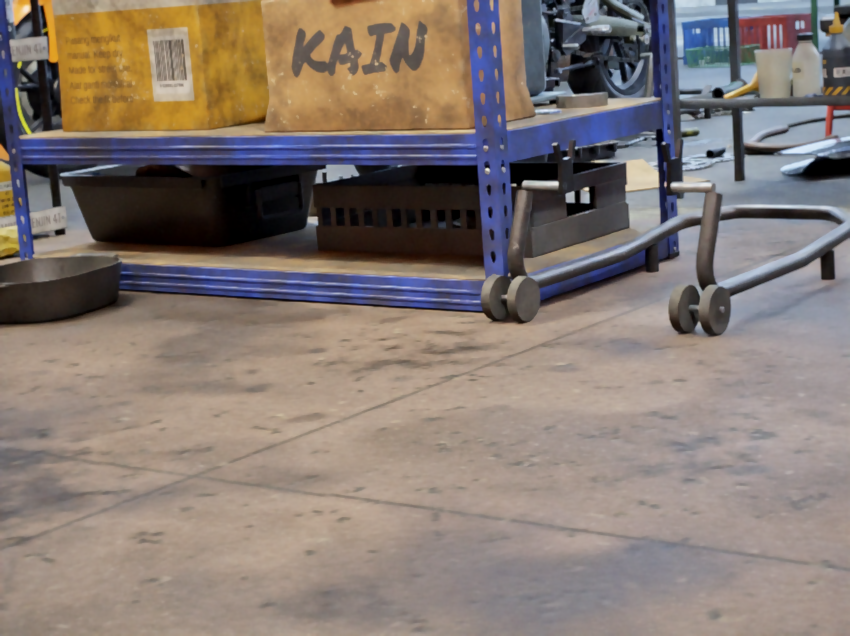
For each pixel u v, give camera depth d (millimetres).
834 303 2871
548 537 1788
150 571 1774
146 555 1826
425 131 3025
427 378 2546
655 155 5311
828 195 4154
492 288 2907
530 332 2819
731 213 3379
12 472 2196
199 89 3428
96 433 2365
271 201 3680
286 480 2068
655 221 3947
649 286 3146
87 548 1865
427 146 3006
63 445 2313
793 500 1849
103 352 2915
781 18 9576
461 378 2530
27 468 2210
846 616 1516
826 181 4411
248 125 3474
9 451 2303
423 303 3079
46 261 3509
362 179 3558
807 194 4198
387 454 2150
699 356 2558
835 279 3081
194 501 2010
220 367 2728
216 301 3325
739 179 4545
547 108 3338
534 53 3376
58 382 2707
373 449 2178
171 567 1781
